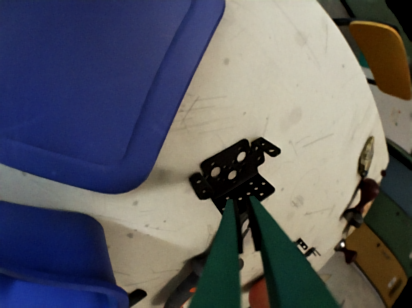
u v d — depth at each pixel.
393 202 0.782
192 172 0.128
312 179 0.186
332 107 0.148
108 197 0.117
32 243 0.072
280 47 0.105
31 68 0.062
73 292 0.137
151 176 0.120
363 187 0.270
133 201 0.124
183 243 0.160
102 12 0.063
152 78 0.085
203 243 0.169
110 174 0.098
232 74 0.106
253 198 0.085
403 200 0.673
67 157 0.088
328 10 0.801
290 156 0.154
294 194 0.184
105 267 0.083
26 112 0.070
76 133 0.085
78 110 0.080
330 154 0.180
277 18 0.094
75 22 0.061
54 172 0.087
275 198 0.174
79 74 0.073
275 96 0.122
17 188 0.093
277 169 0.155
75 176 0.092
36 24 0.053
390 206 0.805
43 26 0.055
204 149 0.123
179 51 0.081
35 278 0.052
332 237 0.378
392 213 0.765
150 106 0.089
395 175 0.807
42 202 0.103
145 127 0.093
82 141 0.087
